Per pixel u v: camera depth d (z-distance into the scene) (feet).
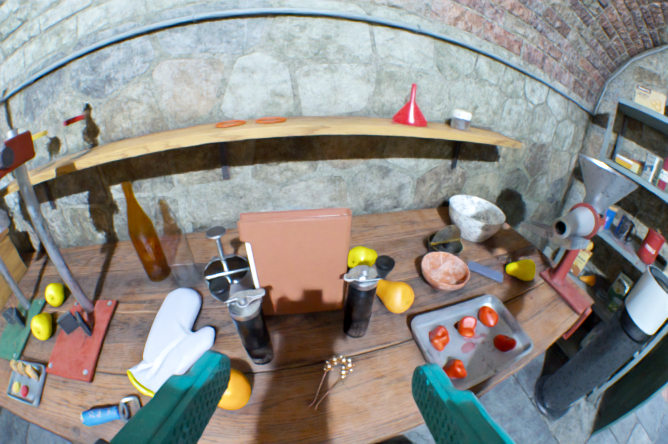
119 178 1.837
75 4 0.672
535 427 2.514
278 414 1.044
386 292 1.661
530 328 1.502
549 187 3.894
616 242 2.544
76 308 1.232
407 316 1.675
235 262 1.824
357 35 1.836
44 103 1.051
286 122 1.791
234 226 2.532
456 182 3.070
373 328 1.584
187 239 2.275
